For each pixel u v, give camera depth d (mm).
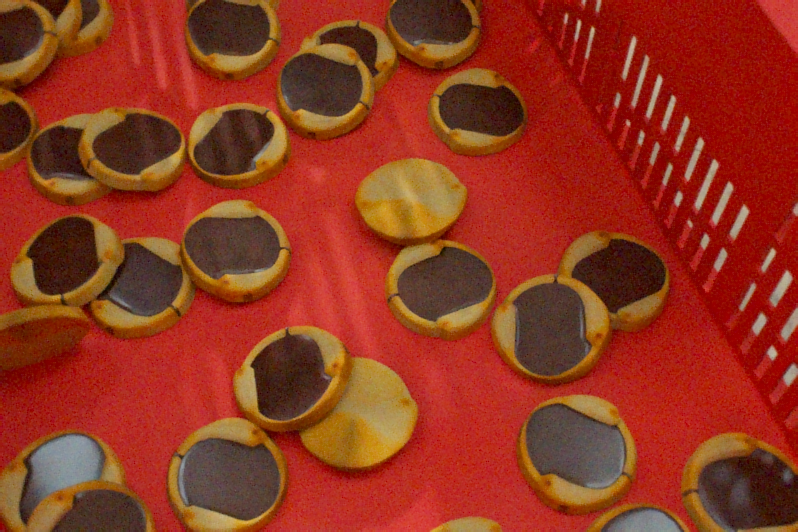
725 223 507
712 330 546
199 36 632
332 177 595
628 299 547
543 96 625
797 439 504
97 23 643
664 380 532
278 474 500
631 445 506
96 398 527
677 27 495
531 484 502
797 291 465
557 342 531
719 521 488
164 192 590
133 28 653
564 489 494
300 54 620
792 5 427
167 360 538
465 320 540
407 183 580
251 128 604
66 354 539
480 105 613
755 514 490
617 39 578
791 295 471
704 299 552
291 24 654
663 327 547
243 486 497
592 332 529
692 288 559
